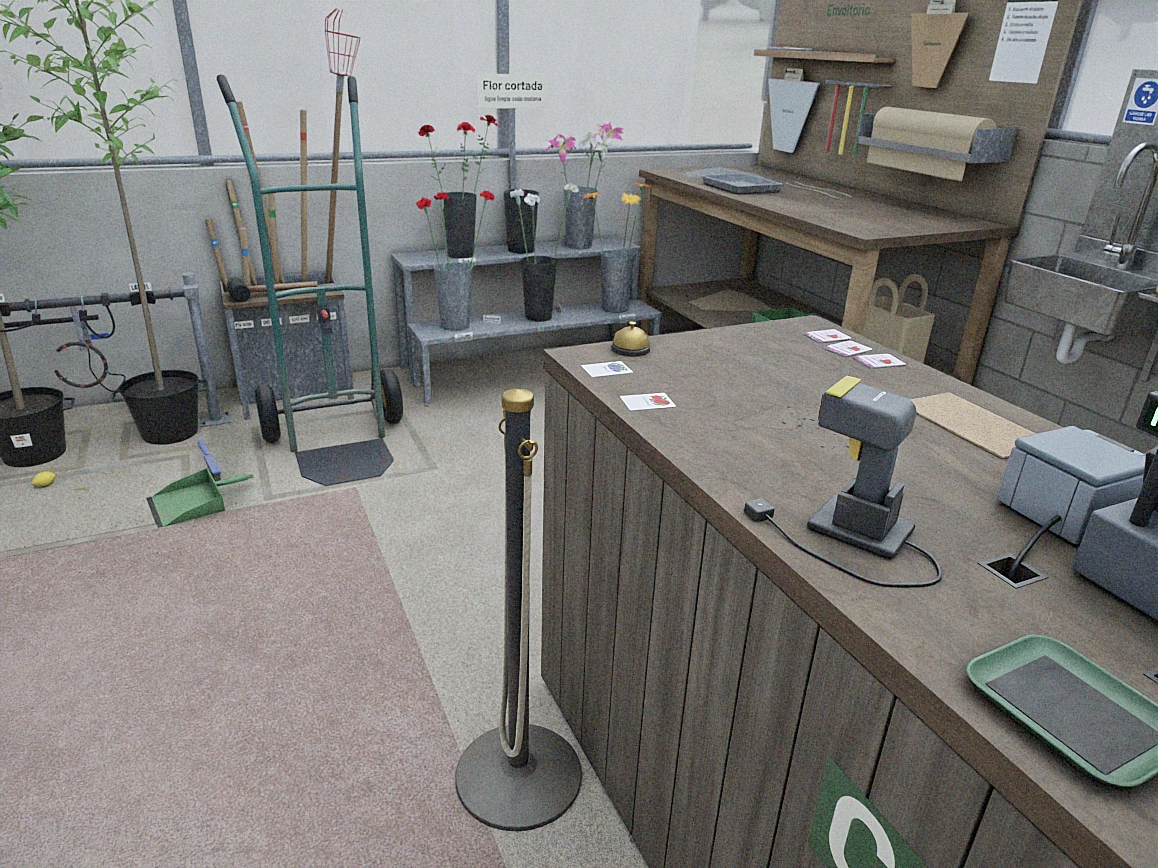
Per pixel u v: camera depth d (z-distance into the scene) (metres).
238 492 2.810
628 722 1.539
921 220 2.984
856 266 2.754
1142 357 2.622
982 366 3.187
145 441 3.121
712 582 1.162
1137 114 2.516
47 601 2.252
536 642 2.162
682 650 1.283
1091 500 1.002
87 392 3.380
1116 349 2.695
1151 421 0.877
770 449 1.261
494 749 1.801
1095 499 1.003
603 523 1.496
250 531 2.595
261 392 3.043
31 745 1.804
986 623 0.894
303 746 1.825
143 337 3.380
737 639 1.123
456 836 1.633
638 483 1.333
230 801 1.690
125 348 3.369
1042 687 0.799
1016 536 1.056
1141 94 2.496
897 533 1.028
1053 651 0.844
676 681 1.321
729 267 4.480
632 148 4.002
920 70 3.150
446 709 1.938
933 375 1.569
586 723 1.761
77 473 2.892
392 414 3.231
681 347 1.668
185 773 1.750
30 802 1.673
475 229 3.781
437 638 2.165
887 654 0.847
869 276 2.749
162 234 3.248
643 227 4.059
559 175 3.841
